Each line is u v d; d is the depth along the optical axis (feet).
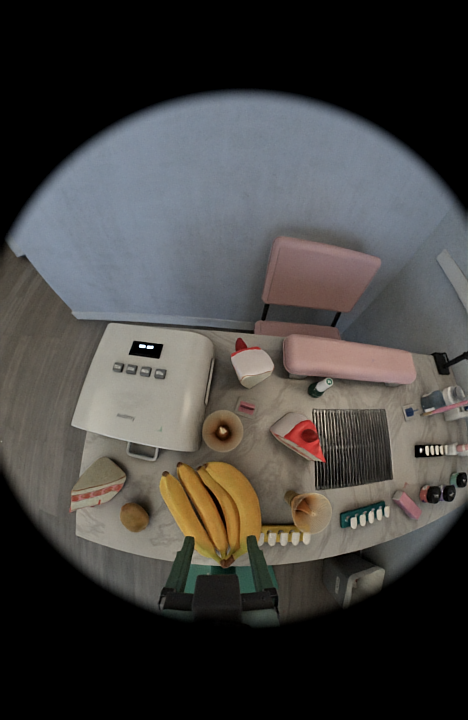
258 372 1.056
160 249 2.624
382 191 1.619
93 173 1.472
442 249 1.758
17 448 2.732
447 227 1.593
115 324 1.086
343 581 1.870
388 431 1.327
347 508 1.072
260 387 1.383
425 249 2.050
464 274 1.492
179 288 3.399
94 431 0.826
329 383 1.175
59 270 2.781
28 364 3.560
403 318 2.600
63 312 4.271
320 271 2.030
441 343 1.907
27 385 3.353
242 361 1.106
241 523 0.875
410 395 1.474
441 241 1.746
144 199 1.909
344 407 1.377
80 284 3.181
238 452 1.186
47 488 2.577
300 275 2.089
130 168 1.531
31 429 2.987
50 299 4.413
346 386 1.451
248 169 1.646
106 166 1.441
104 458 1.019
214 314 4.097
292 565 2.588
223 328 4.493
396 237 2.118
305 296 2.347
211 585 0.296
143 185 1.745
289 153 1.455
